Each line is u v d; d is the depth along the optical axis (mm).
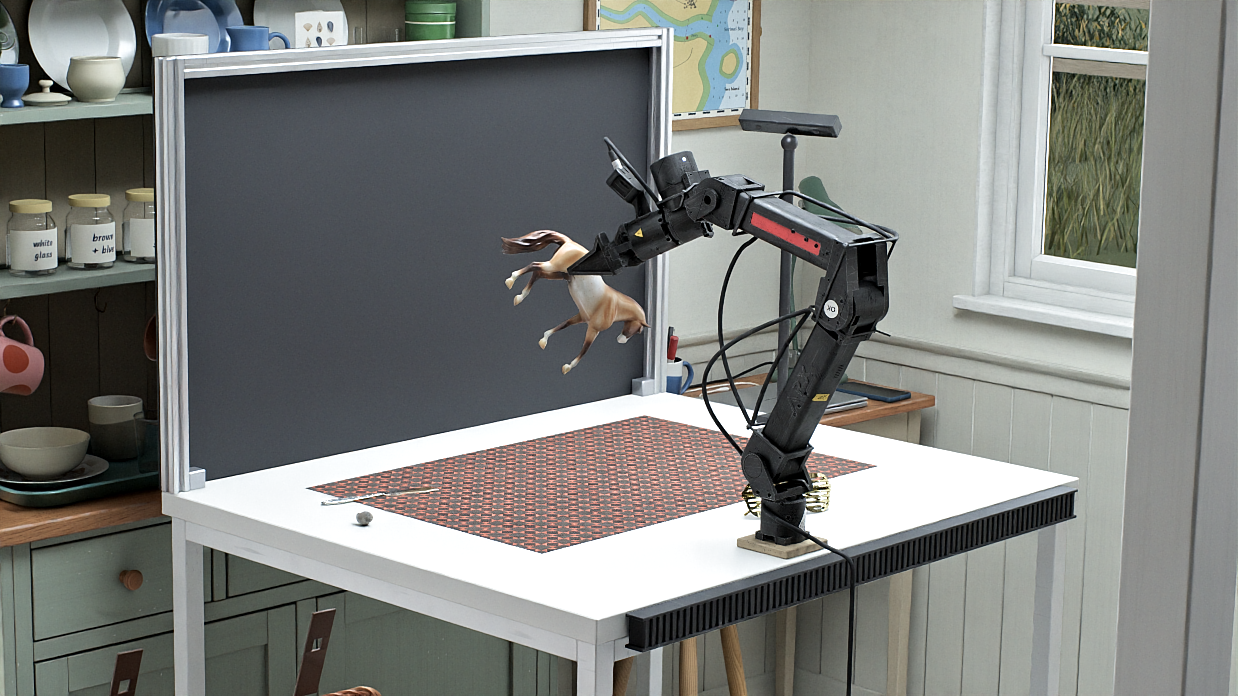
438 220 4121
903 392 5192
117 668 2541
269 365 3911
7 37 4007
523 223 4261
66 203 4163
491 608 3338
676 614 3276
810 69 5410
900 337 5289
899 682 5310
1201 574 2690
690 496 3813
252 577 4073
